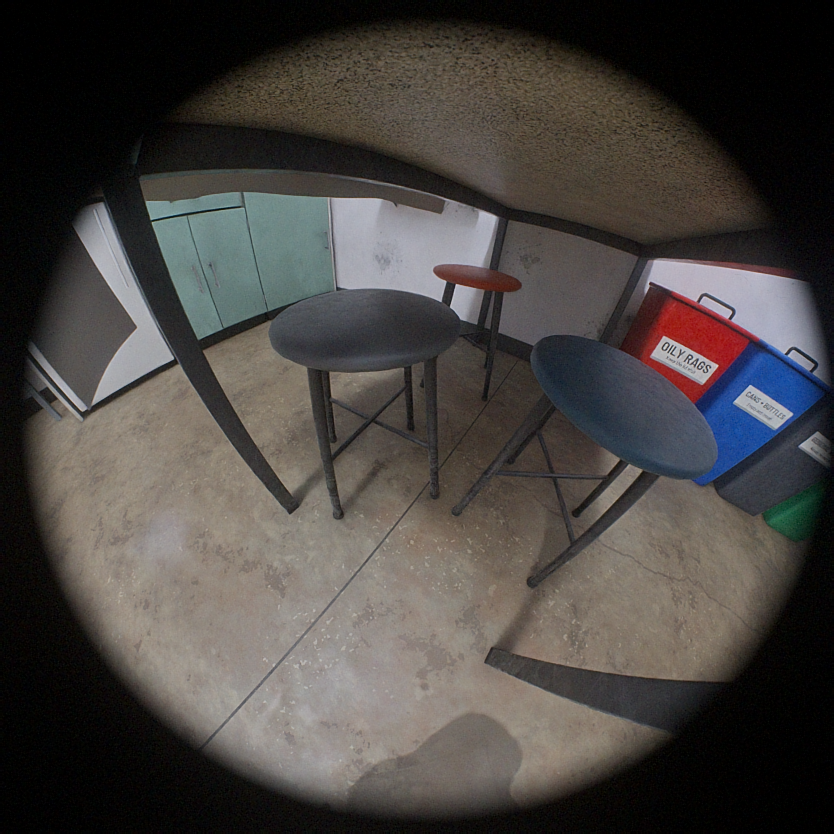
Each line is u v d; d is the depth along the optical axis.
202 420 0.725
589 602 0.437
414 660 0.353
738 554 0.477
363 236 1.309
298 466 0.650
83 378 0.071
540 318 1.076
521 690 0.312
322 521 0.545
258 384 0.903
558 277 0.917
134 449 0.580
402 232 1.172
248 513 0.524
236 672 0.277
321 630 0.372
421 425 0.820
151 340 0.799
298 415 0.797
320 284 1.548
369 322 0.318
